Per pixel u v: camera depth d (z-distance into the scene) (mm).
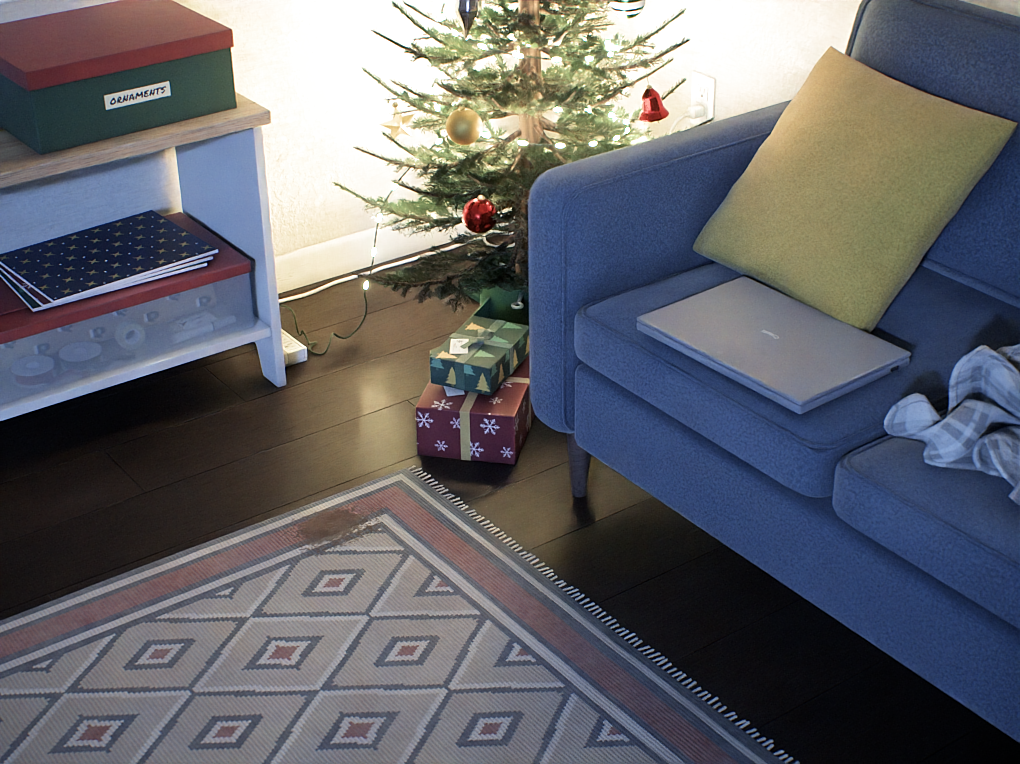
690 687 2368
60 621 2519
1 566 2659
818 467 2170
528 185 3016
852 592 2208
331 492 2838
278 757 2244
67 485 2871
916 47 2525
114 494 2843
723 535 2411
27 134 2744
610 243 2554
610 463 2604
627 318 2475
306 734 2284
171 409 3101
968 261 2467
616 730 2281
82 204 3196
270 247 3033
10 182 2669
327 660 2426
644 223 2582
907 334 2407
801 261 2452
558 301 2569
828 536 2214
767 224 2521
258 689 2370
